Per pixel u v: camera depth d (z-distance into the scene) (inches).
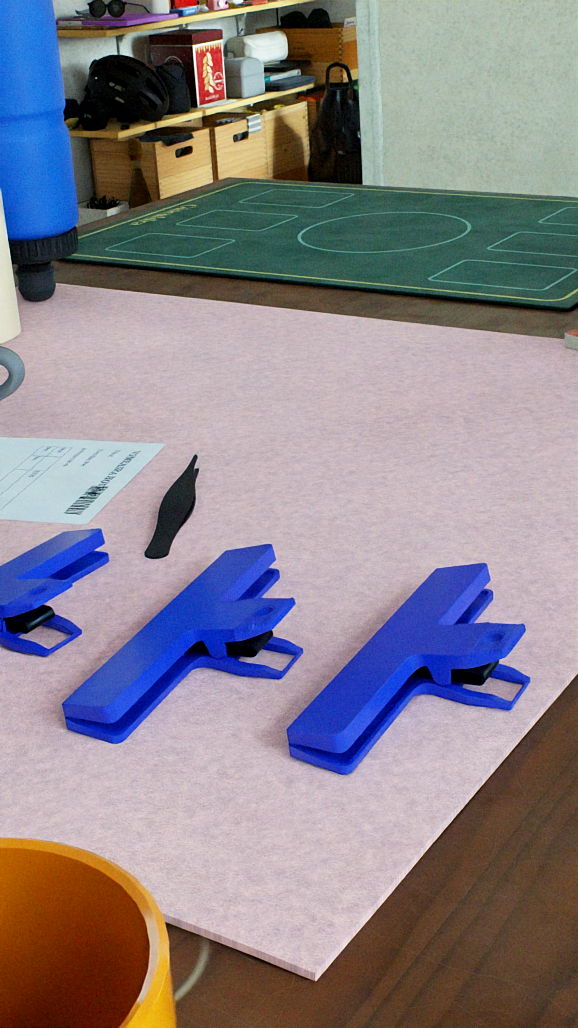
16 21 38.29
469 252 44.95
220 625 21.28
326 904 16.46
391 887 16.76
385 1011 15.03
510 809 18.16
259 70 199.31
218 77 194.10
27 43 38.62
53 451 30.59
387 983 15.41
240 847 17.54
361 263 44.46
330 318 38.96
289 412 32.06
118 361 36.46
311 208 52.58
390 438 30.18
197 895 16.73
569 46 93.83
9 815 18.47
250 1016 15.08
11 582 23.28
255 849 17.48
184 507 26.85
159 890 16.86
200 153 189.09
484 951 15.78
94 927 11.74
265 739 19.73
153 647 21.15
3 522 27.26
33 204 40.13
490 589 23.50
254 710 20.45
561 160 96.95
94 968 11.95
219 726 20.11
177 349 37.12
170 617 22.13
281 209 52.74
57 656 22.27
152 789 18.79
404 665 20.22
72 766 19.42
